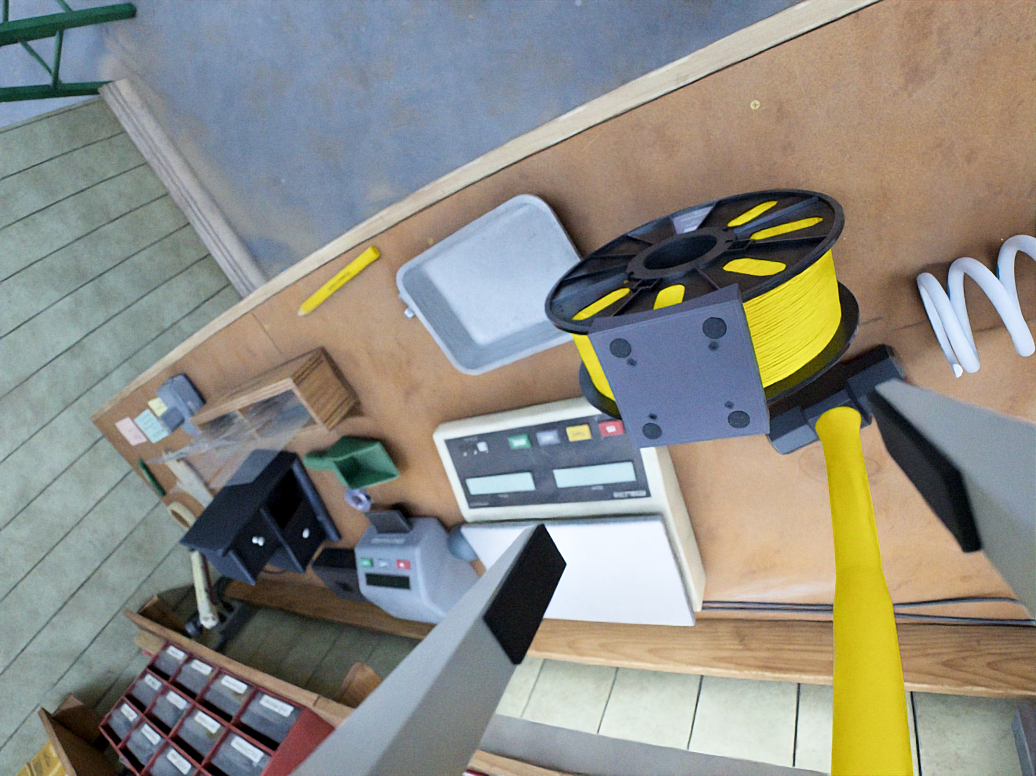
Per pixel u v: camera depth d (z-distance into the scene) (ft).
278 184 5.245
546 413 1.776
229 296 5.996
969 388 1.059
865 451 1.331
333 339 2.167
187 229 5.611
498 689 0.268
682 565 1.774
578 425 1.704
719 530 1.840
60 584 4.259
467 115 3.882
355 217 5.124
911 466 0.186
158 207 5.343
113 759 4.001
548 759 1.650
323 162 4.814
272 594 4.566
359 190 4.872
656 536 1.644
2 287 4.081
